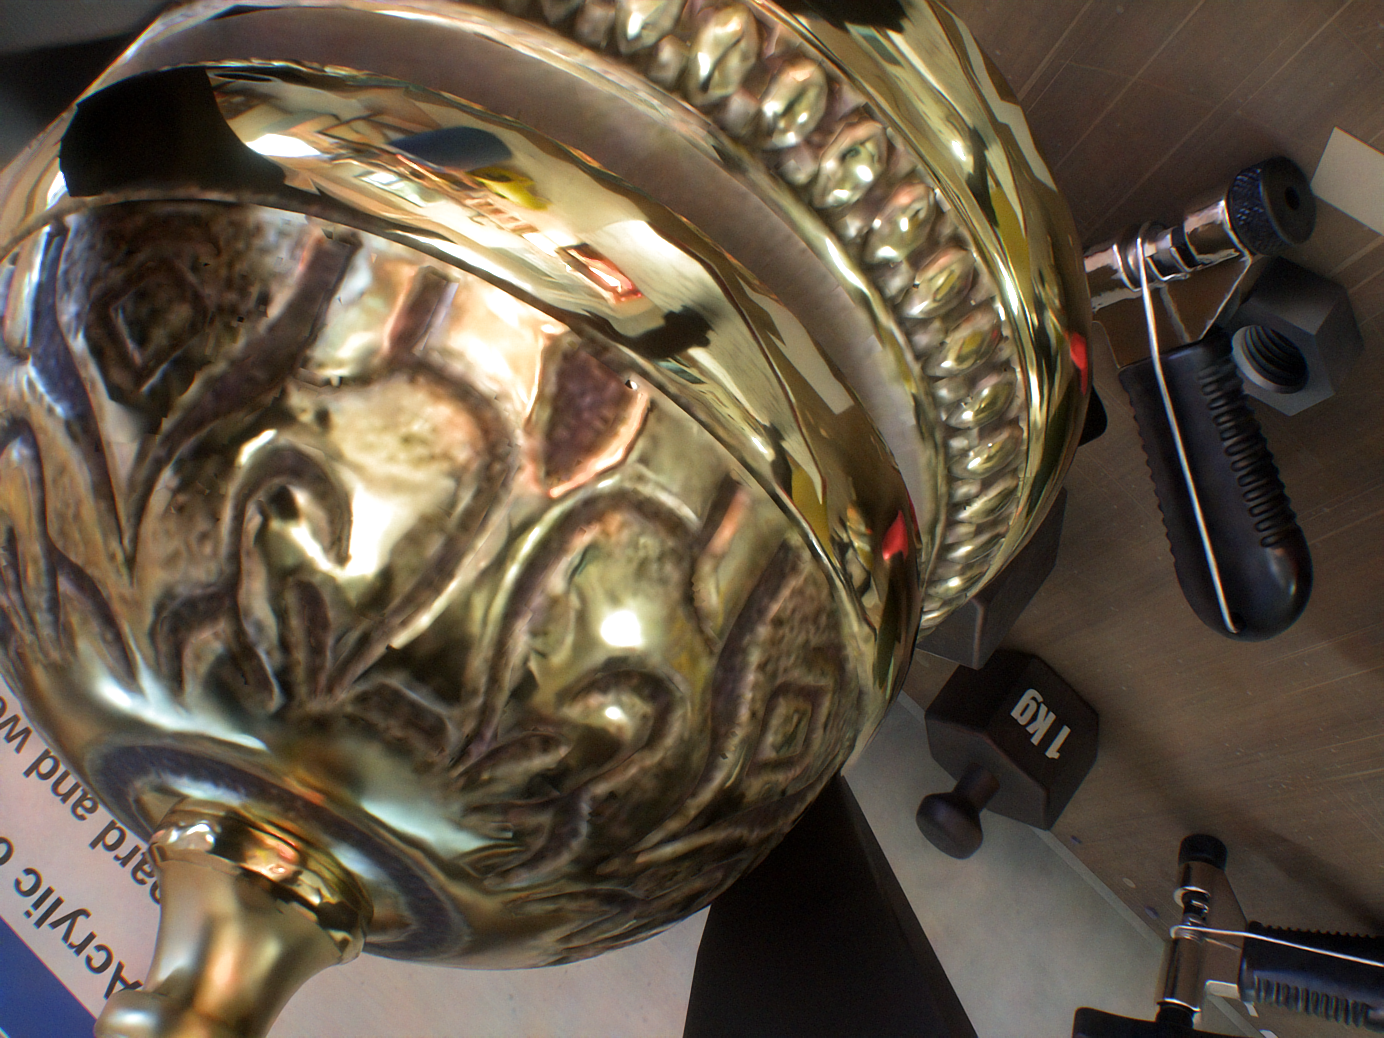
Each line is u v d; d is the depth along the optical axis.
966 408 0.106
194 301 0.084
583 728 0.087
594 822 0.091
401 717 0.085
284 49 0.095
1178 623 0.487
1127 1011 0.701
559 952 0.105
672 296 0.086
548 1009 0.642
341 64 0.094
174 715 0.088
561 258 0.084
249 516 0.082
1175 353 0.340
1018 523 0.123
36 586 0.089
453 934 0.101
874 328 0.100
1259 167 0.312
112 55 0.081
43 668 0.093
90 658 0.089
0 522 0.091
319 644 0.084
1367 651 0.423
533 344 0.083
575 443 0.084
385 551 0.082
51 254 0.091
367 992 0.627
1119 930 0.710
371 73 0.086
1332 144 0.305
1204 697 0.509
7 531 0.091
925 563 0.118
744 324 0.088
